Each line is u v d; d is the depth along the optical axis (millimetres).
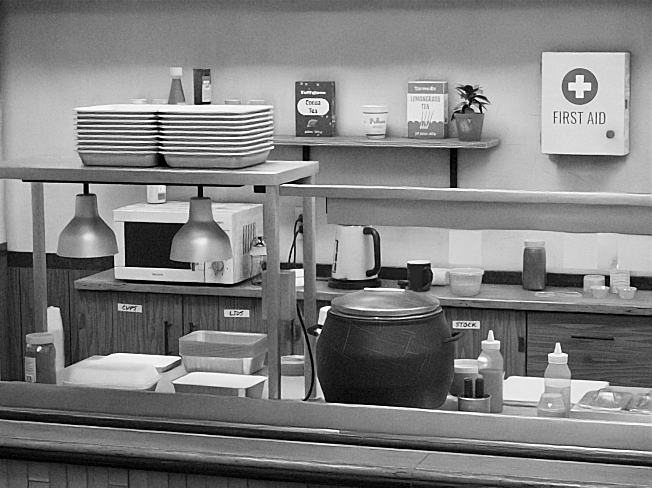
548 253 5890
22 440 4125
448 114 5937
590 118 5665
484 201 3936
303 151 6111
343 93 6046
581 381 4506
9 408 4338
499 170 5906
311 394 4385
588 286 5765
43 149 6439
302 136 6035
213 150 4137
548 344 5612
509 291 5788
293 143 5908
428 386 4126
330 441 4044
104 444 4070
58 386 4287
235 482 4001
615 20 5719
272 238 4083
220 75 6181
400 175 6019
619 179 5782
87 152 4243
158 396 4204
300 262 6176
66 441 4101
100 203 6393
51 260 6487
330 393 4181
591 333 5563
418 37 5936
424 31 5927
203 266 5929
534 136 5854
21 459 4149
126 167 4221
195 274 5942
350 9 5999
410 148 5995
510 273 5923
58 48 6367
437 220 3977
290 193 4054
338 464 3884
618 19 5715
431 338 4132
